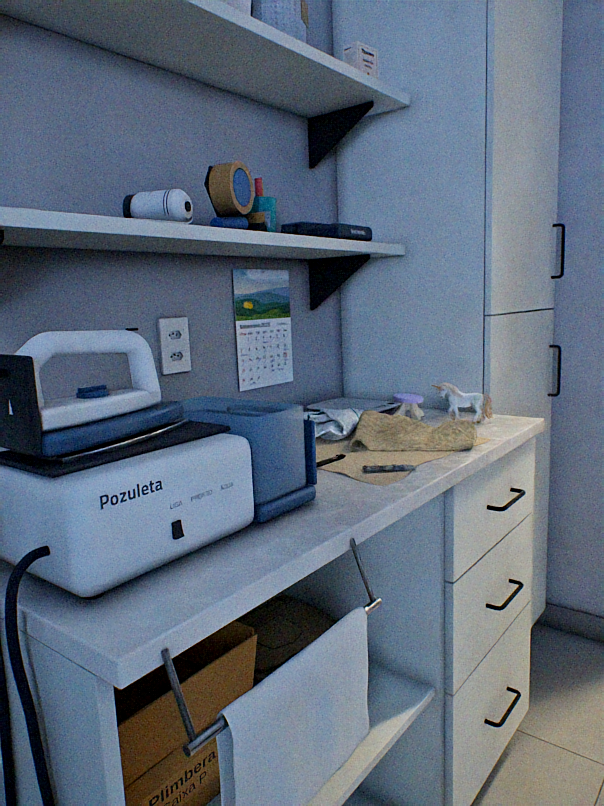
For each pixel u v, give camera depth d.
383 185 1.682
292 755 0.668
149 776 0.845
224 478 0.764
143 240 1.040
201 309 1.397
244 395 1.531
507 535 1.390
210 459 0.744
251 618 1.278
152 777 0.849
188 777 0.904
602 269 1.921
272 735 0.636
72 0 0.968
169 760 0.872
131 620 0.603
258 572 0.699
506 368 1.671
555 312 2.028
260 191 1.396
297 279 1.664
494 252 1.542
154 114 1.257
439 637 1.178
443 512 1.151
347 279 1.627
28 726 0.624
